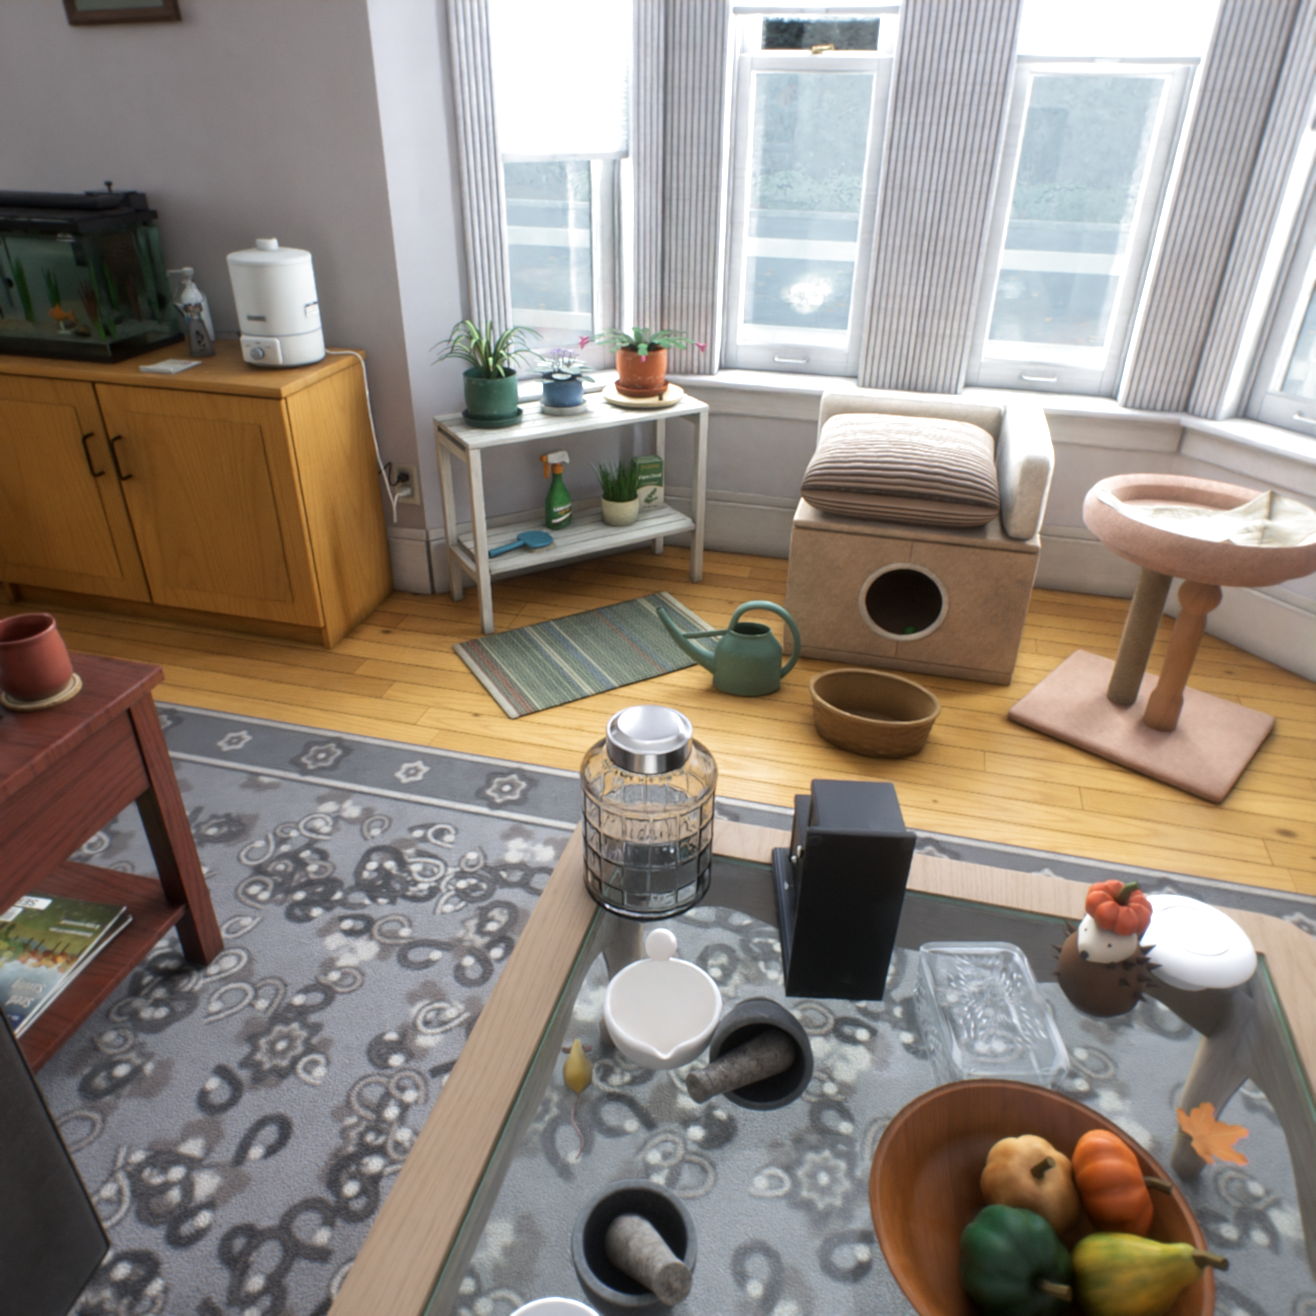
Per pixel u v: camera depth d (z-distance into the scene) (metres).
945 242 2.612
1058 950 1.091
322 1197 1.342
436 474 2.773
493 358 2.490
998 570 2.373
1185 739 2.265
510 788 2.116
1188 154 2.392
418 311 2.553
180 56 2.363
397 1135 1.422
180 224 2.570
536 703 2.408
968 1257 0.777
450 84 2.360
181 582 2.617
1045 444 2.285
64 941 1.522
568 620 2.777
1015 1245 0.761
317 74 2.304
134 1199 1.337
